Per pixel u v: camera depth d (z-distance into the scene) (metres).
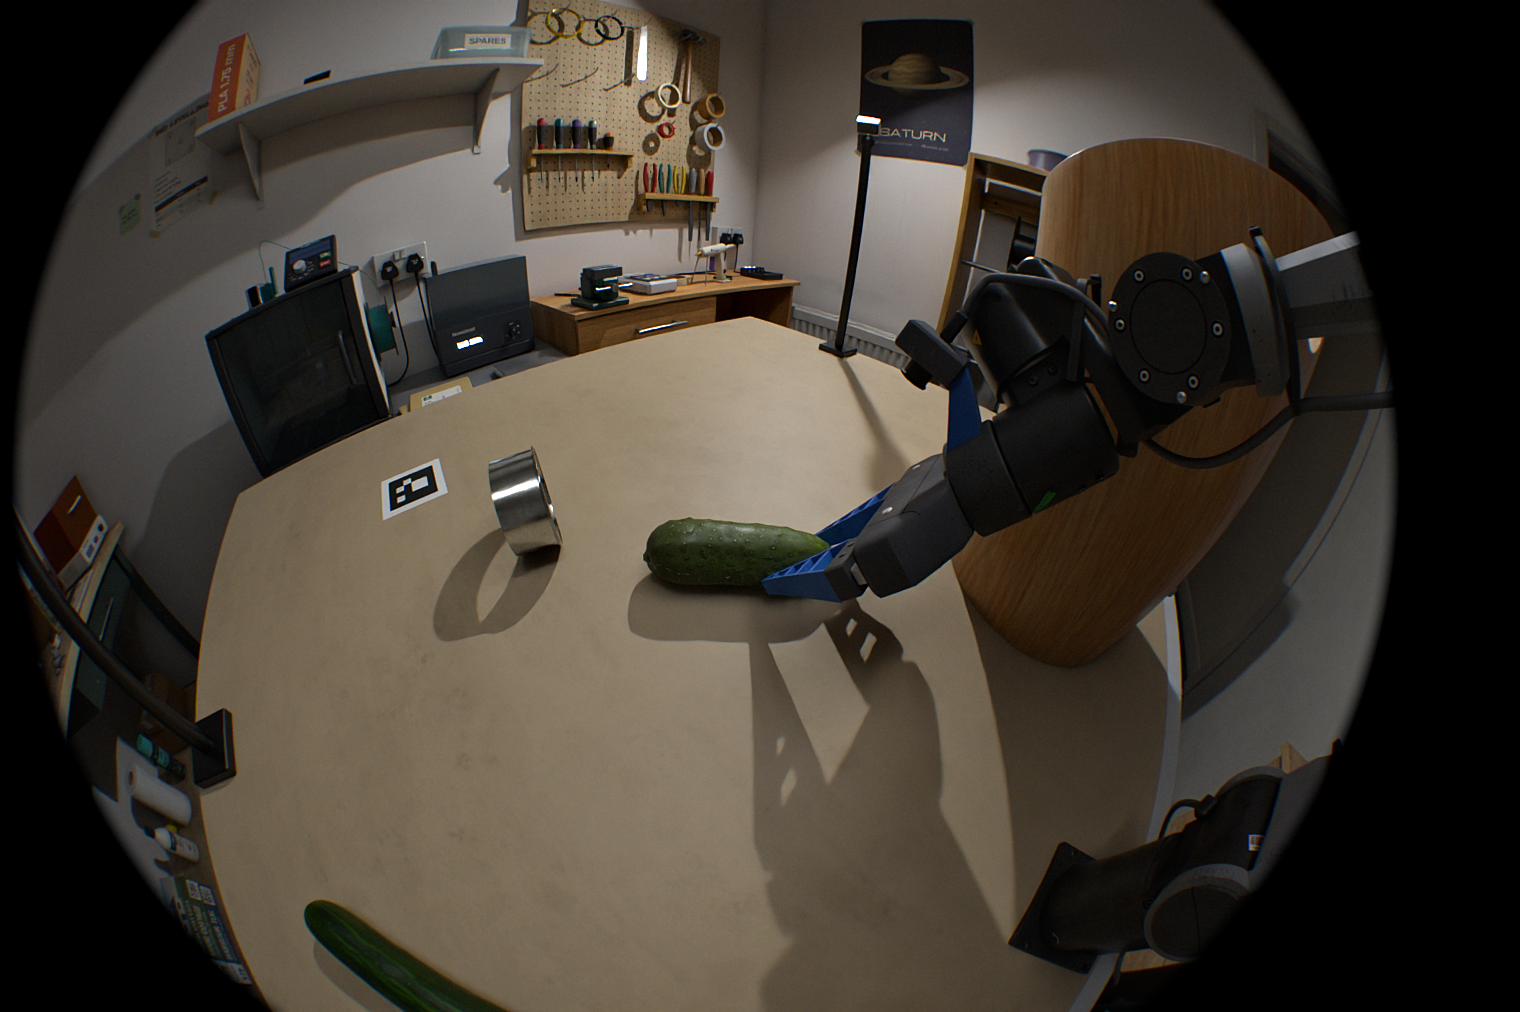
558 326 0.959
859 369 0.684
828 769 0.181
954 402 0.168
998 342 0.153
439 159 0.648
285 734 0.130
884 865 0.128
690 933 0.103
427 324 0.830
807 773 0.180
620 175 1.011
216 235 0.292
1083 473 0.123
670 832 0.151
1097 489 0.158
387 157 0.548
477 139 0.676
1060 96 0.459
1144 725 0.142
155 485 0.320
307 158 0.390
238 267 0.385
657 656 0.243
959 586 0.290
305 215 0.470
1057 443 0.128
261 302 0.386
